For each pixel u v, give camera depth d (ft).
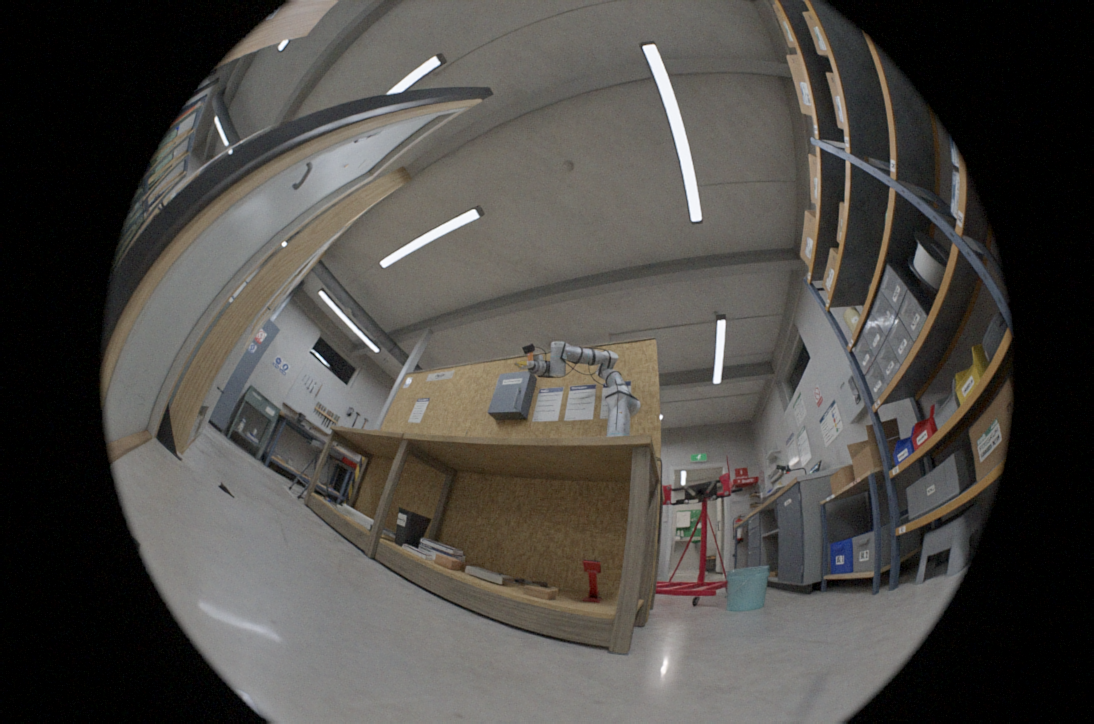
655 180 6.571
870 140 1.174
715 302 9.522
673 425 17.491
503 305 11.004
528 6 2.617
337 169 2.632
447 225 7.715
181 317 0.970
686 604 4.883
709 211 6.886
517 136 6.089
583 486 5.383
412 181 7.344
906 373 1.847
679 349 11.911
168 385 0.995
